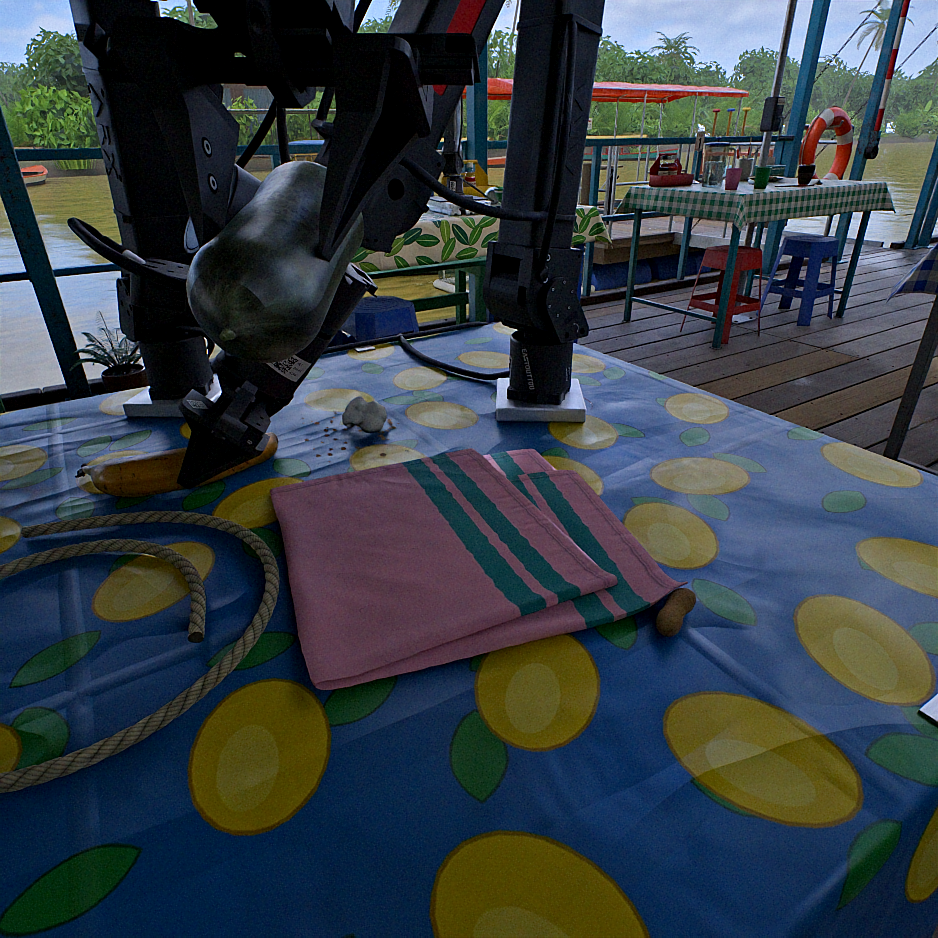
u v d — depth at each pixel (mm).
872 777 261
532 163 498
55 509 464
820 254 3421
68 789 262
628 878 228
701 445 544
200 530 435
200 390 623
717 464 512
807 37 4159
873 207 3383
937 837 274
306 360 443
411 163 408
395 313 2191
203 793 260
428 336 857
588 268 3982
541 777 264
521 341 577
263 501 469
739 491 473
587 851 236
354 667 311
